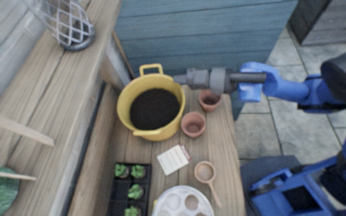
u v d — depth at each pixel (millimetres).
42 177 256
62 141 283
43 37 444
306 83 585
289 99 572
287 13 712
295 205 689
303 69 1831
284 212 688
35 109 329
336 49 1903
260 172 1240
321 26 1775
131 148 722
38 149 281
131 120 697
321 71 383
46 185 249
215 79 537
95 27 437
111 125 768
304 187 642
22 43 431
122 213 600
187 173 642
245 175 1243
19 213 235
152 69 1068
